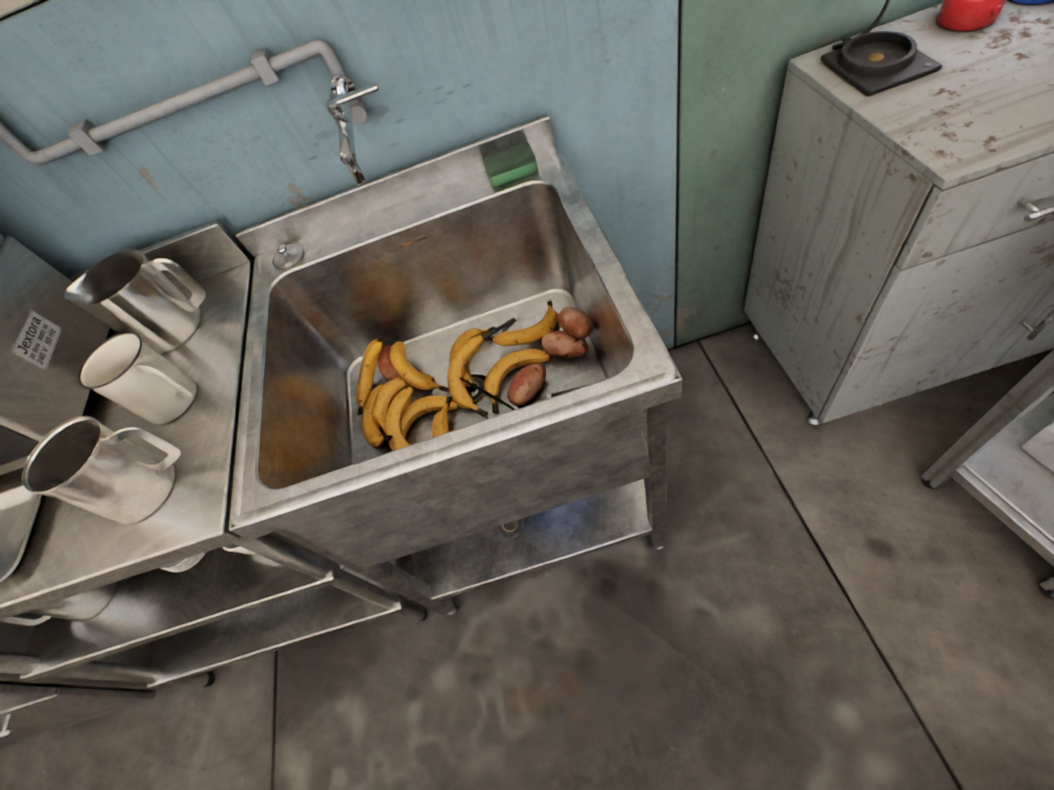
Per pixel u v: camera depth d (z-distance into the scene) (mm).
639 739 1185
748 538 1363
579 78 964
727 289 1558
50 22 729
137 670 1271
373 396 1108
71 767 1458
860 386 1245
